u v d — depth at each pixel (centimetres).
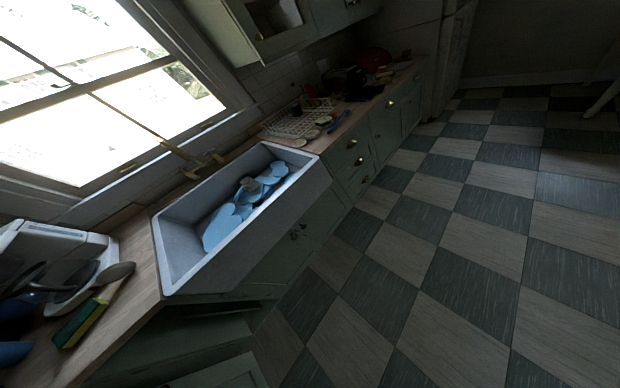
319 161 76.1
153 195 91.4
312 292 101.0
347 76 113.0
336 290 97.9
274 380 79.2
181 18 76.6
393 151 151.6
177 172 88.8
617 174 97.3
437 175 133.9
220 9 64.8
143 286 52.0
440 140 161.5
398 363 71.7
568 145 118.9
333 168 90.9
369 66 133.7
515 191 107.4
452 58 141.4
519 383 60.1
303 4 81.3
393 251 103.7
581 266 75.8
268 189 96.1
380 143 127.2
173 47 84.1
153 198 91.9
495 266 84.6
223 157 107.3
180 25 77.1
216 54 91.2
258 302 96.2
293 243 88.3
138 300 48.9
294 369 79.8
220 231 80.0
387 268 98.1
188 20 79.7
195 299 56.8
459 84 217.3
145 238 69.8
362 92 110.0
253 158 108.1
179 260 62.2
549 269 78.1
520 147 129.5
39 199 65.8
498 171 120.7
